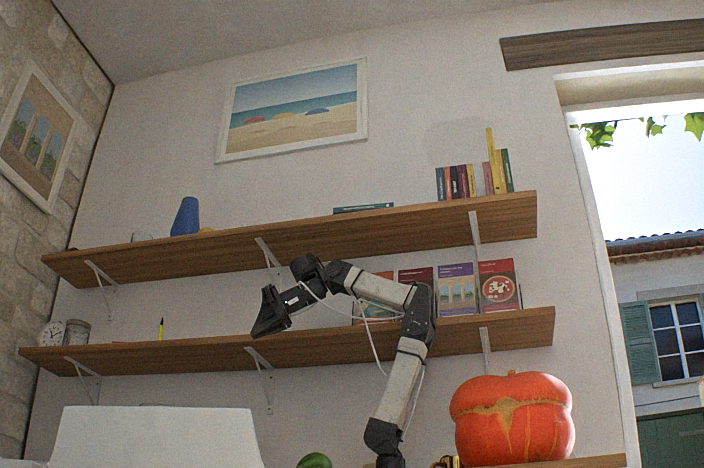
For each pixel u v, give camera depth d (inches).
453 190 70.51
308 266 61.43
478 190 76.00
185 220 78.49
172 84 102.69
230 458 33.80
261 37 98.16
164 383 74.45
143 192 91.58
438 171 72.34
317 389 68.91
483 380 45.13
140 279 82.36
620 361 70.97
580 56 81.50
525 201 64.27
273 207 83.26
